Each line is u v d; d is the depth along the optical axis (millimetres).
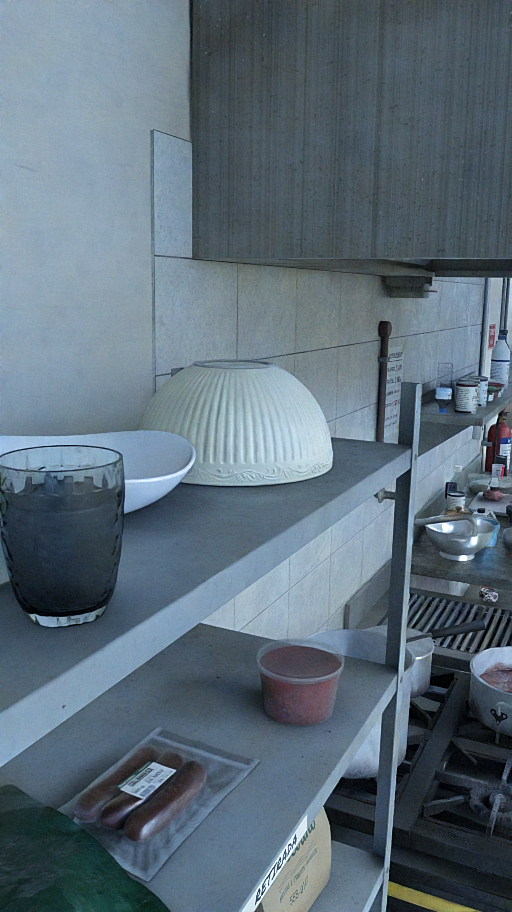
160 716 1039
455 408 2752
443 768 1766
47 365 1078
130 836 784
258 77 1258
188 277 1373
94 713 1043
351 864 1246
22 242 1007
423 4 1124
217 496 818
